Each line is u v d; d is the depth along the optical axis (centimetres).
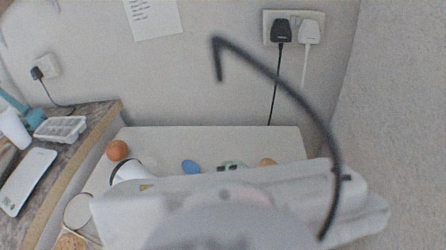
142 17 41.5
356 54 34.0
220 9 39.4
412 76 18.7
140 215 9.0
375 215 7.7
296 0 35.7
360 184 9.4
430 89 15.5
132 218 9.1
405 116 20.9
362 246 28.8
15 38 43.0
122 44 47.1
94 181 41.6
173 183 14.1
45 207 30.6
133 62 51.1
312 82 49.9
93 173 43.6
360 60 32.7
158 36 45.1
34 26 40.9
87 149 46.1
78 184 43.5
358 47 32.7
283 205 9.1
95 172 43.8
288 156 42.5
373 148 29.7
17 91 61.5
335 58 43.8
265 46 44.7
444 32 11.2
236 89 54.8
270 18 36.5
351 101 38.3
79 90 60.0
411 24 16.6
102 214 9.1
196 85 55.1
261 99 56.2
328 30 39.2
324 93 51.8
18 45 45.4
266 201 9.8
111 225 9.1
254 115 60.8
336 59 44.0
